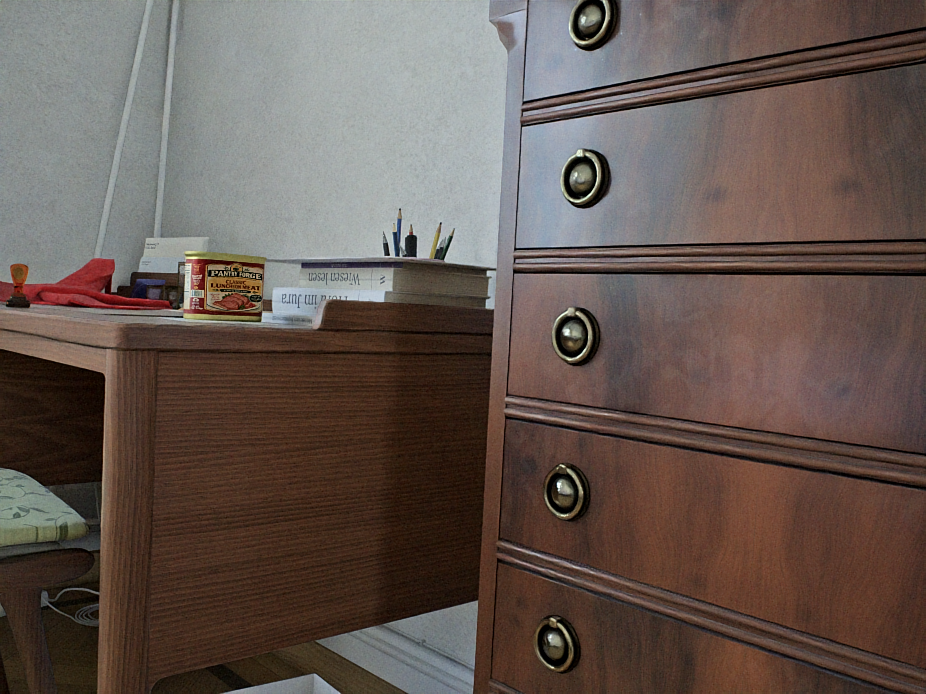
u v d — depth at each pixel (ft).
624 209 2.356
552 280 2.544
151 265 6.856
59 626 6.567
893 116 1.834
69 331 2.969
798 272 2.005
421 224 5.214
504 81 4.713
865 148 1.878
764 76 2.051
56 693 3.704
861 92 1.885
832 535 1.923
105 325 2.721
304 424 3.146
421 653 5.042
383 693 5.342
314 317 3.584
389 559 3.454
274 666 6.093
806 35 1.978
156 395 2.763
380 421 3.378
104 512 2.741
